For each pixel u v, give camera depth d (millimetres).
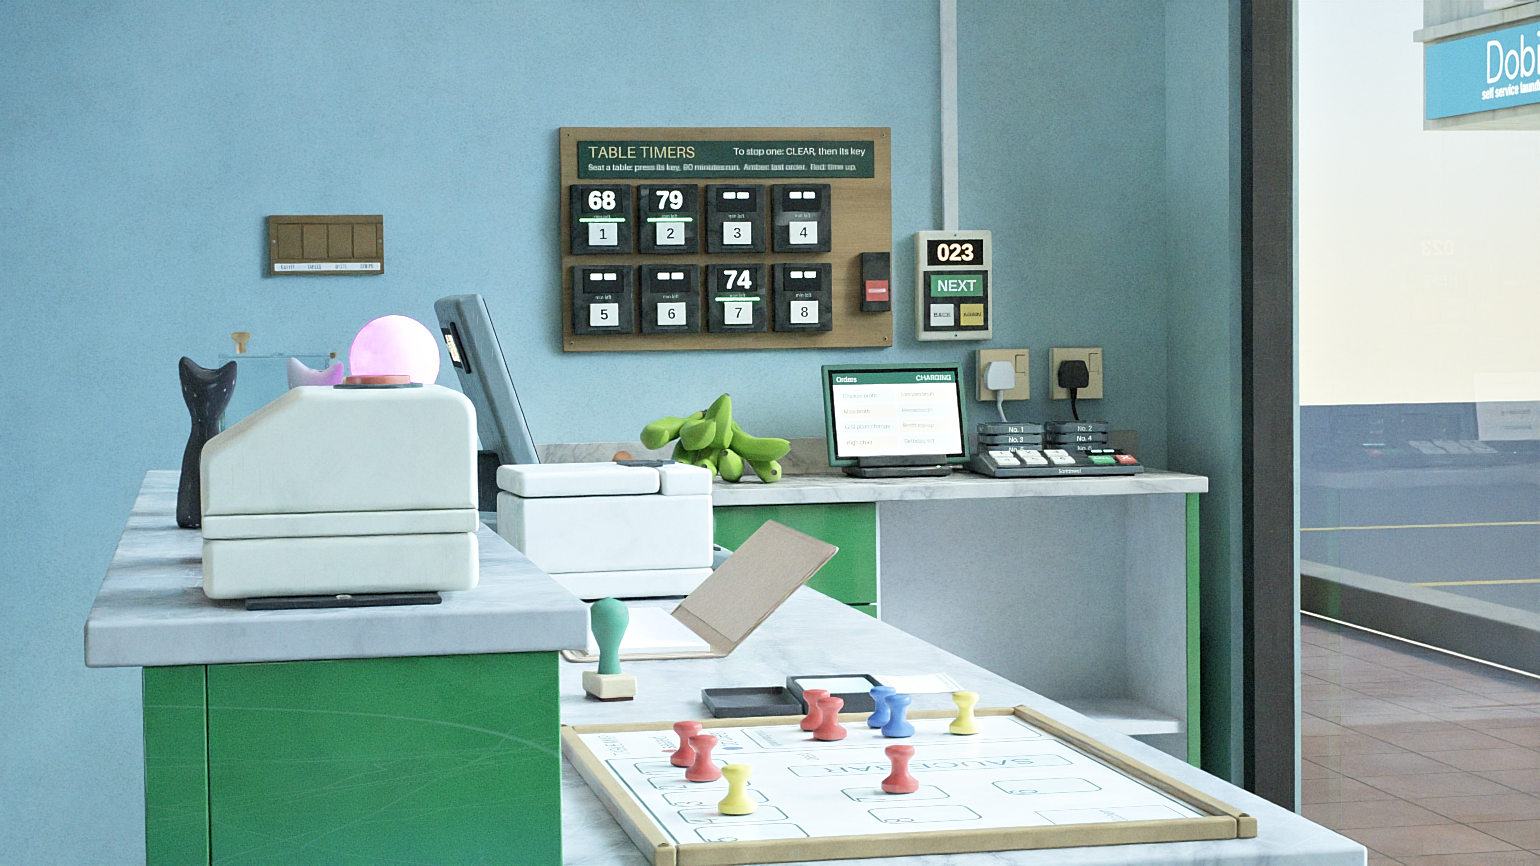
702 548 2675
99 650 1298
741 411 4619
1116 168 4731
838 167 4614
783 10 4603
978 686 2046
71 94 4380
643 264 4539
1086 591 4738
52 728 4418
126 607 1361
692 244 4551
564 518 2637
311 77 4453
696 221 4551
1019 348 4711
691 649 2236
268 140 4444
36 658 4408
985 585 4701
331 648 1320
